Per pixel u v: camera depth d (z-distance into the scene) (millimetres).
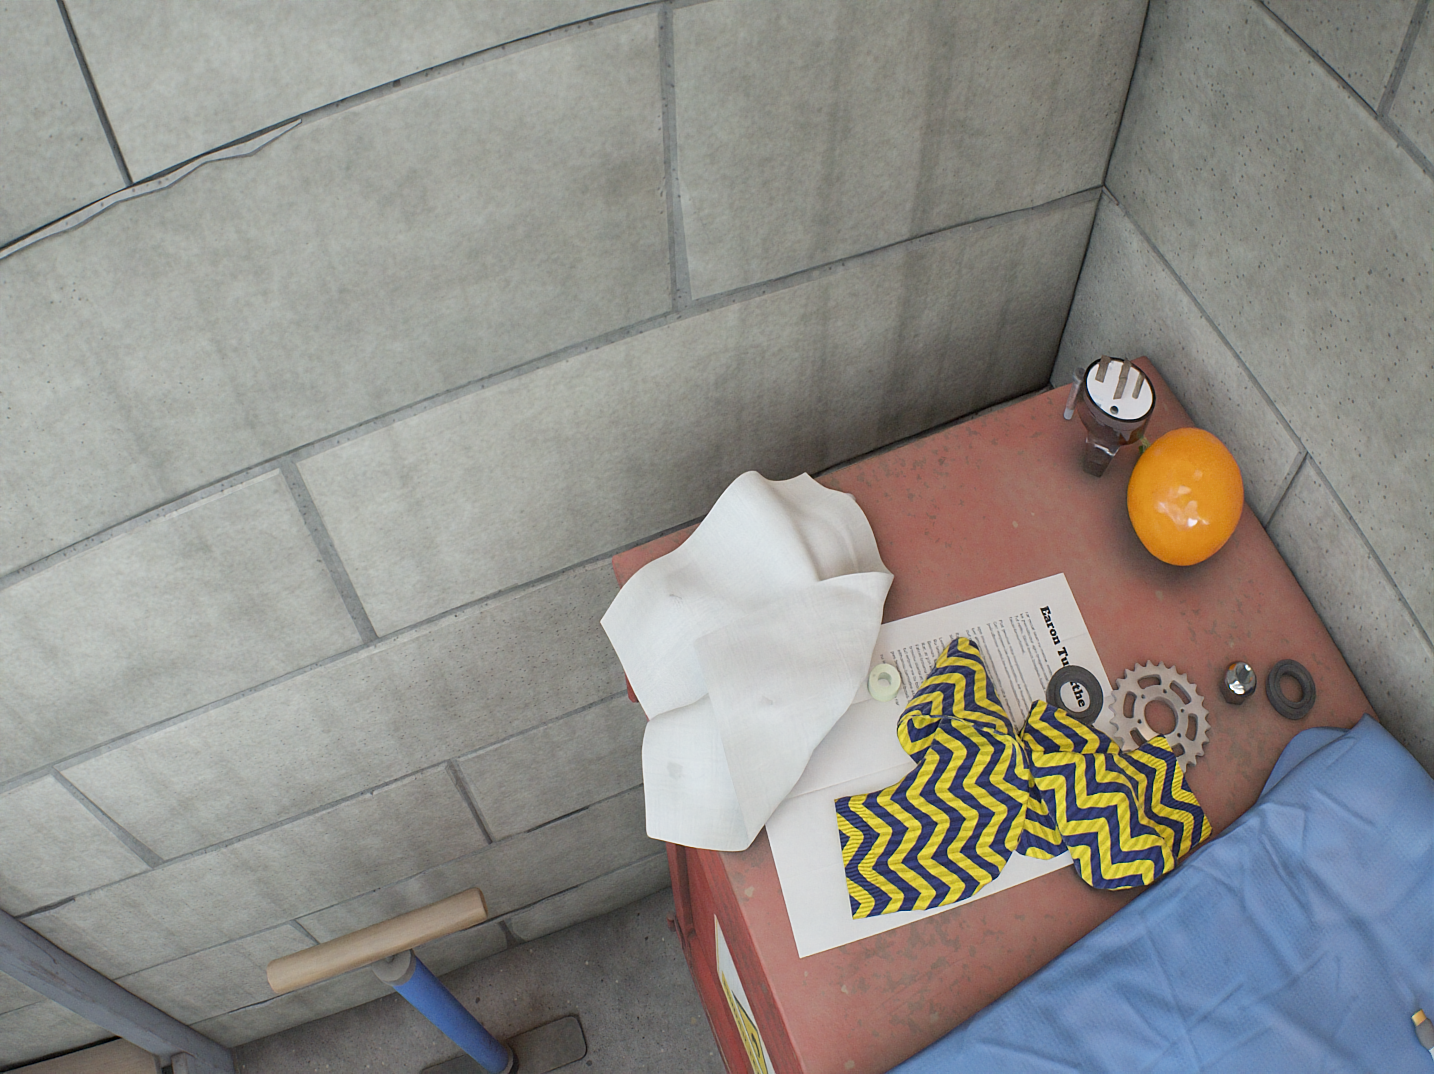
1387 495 571
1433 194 470
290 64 458
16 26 371
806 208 671
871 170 669
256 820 929
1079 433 738
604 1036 1385
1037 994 516
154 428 574
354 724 880
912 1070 498
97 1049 1152
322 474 662
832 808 597
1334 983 504
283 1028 1358
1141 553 684
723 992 1059
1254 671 635
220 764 841
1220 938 522
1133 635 651
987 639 652
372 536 725
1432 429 520
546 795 1126
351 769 930
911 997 539
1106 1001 509
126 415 557
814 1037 529
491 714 958
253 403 597
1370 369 559
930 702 603
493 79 515
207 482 624
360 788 961
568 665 950
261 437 618
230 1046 1341
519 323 645
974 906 564
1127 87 698
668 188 620
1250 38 569
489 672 907
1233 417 704
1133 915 536
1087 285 839
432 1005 1006
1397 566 576
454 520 750
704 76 566
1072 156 732
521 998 1412
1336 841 540
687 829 602
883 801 593
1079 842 563
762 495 656
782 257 695
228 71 445
